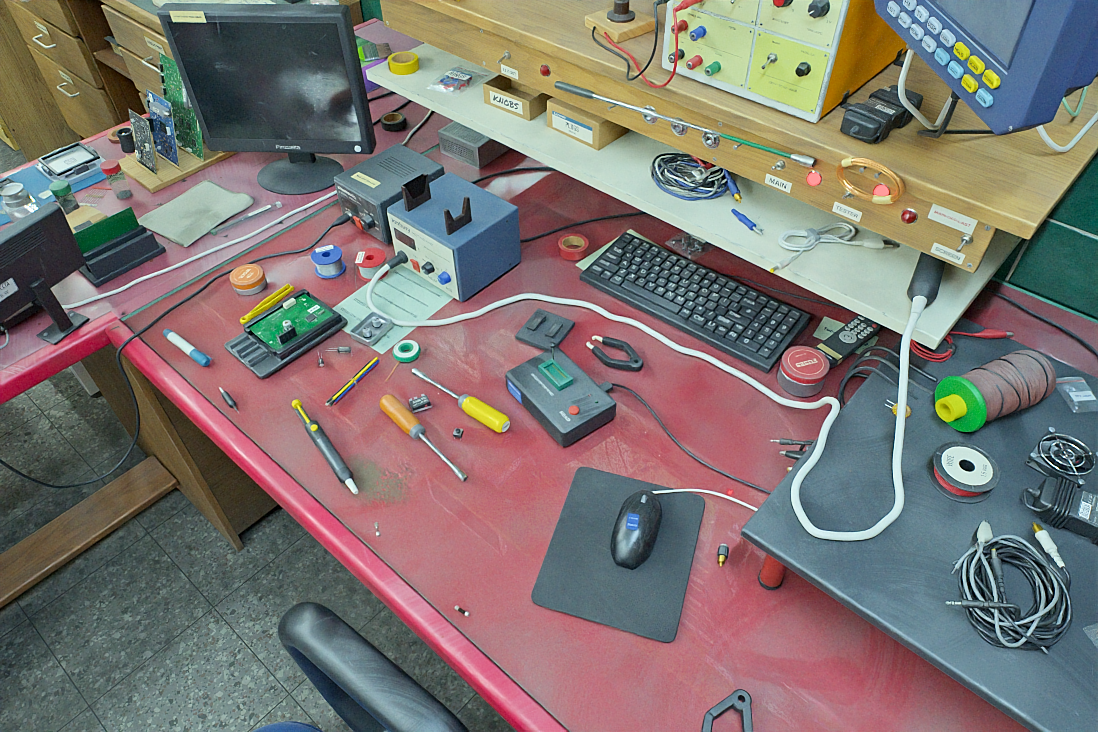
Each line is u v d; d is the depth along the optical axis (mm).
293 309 1282
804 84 921
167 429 1564
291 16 1340
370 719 1166
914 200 890
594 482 1063
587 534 1008
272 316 1271
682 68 1027
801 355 1167
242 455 1113
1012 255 1304
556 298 1313
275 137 1515
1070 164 880
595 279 1340
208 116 1492
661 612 933
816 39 881
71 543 1795
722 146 1029
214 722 1636
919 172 875
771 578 936
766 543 858
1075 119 946
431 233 1261
